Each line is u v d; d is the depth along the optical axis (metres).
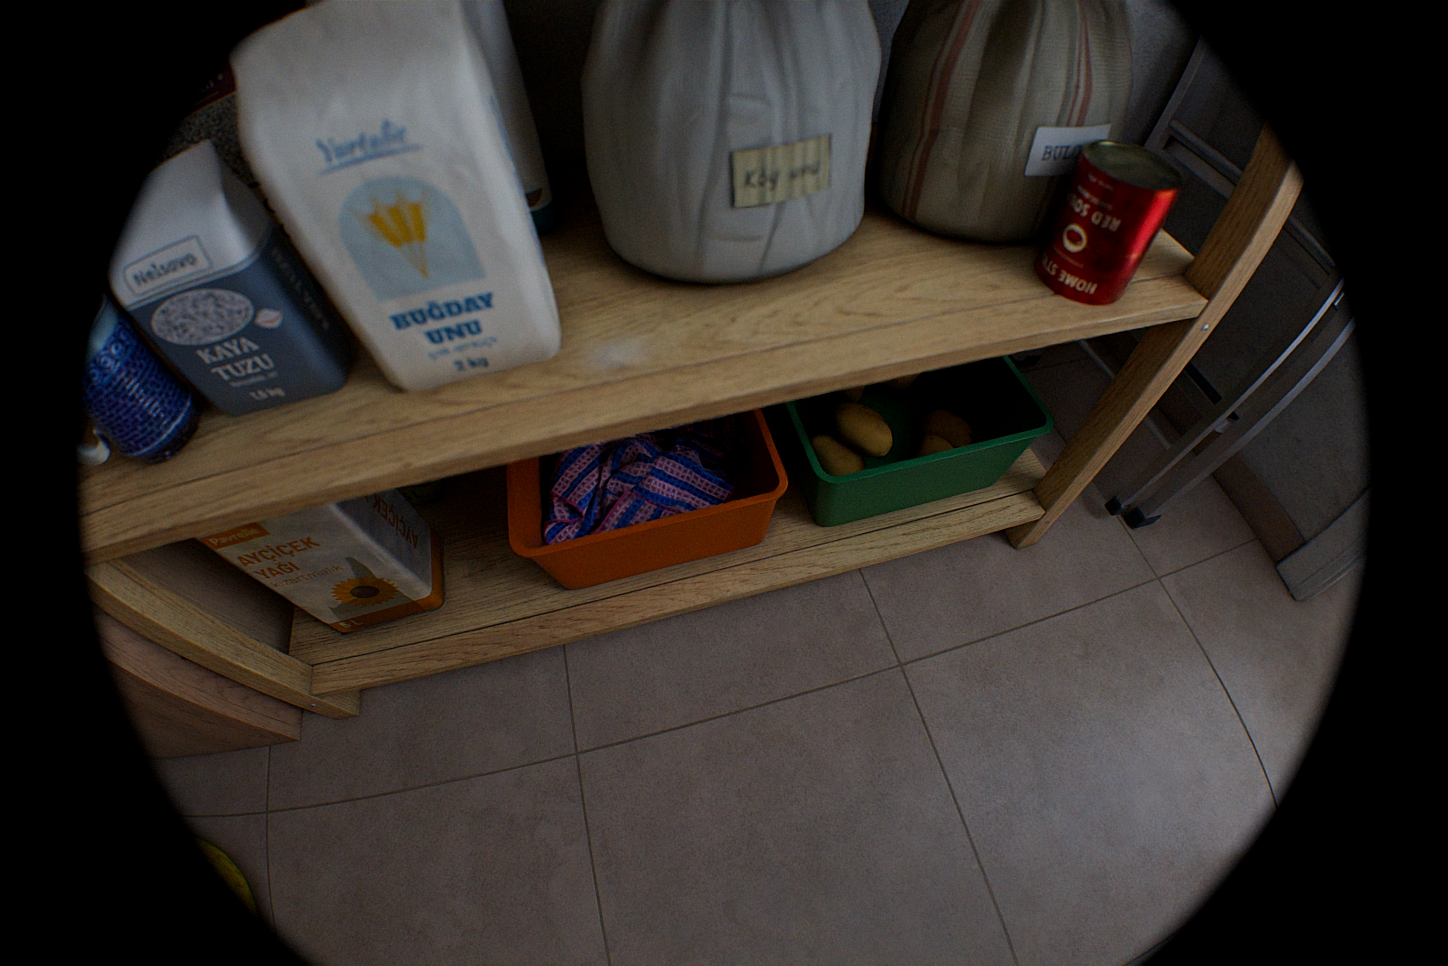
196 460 0.393
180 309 0.325
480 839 0.666
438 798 0.694
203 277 0.315
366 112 0.265
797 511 0.788
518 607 0.720
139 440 0.362
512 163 0.351
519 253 0.356
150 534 0.358
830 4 0.341
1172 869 0.601
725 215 0.411
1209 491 0.918
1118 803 0.658
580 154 0.615
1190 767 0.672
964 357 0.440
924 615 0.819
